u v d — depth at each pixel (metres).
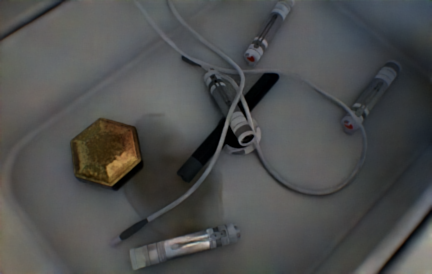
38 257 0.325
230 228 0.362
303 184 0.400
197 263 0.367
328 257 0.360
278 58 0.459
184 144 0.413
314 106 0.436
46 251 0.361
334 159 0.412
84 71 0.400
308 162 0.410
